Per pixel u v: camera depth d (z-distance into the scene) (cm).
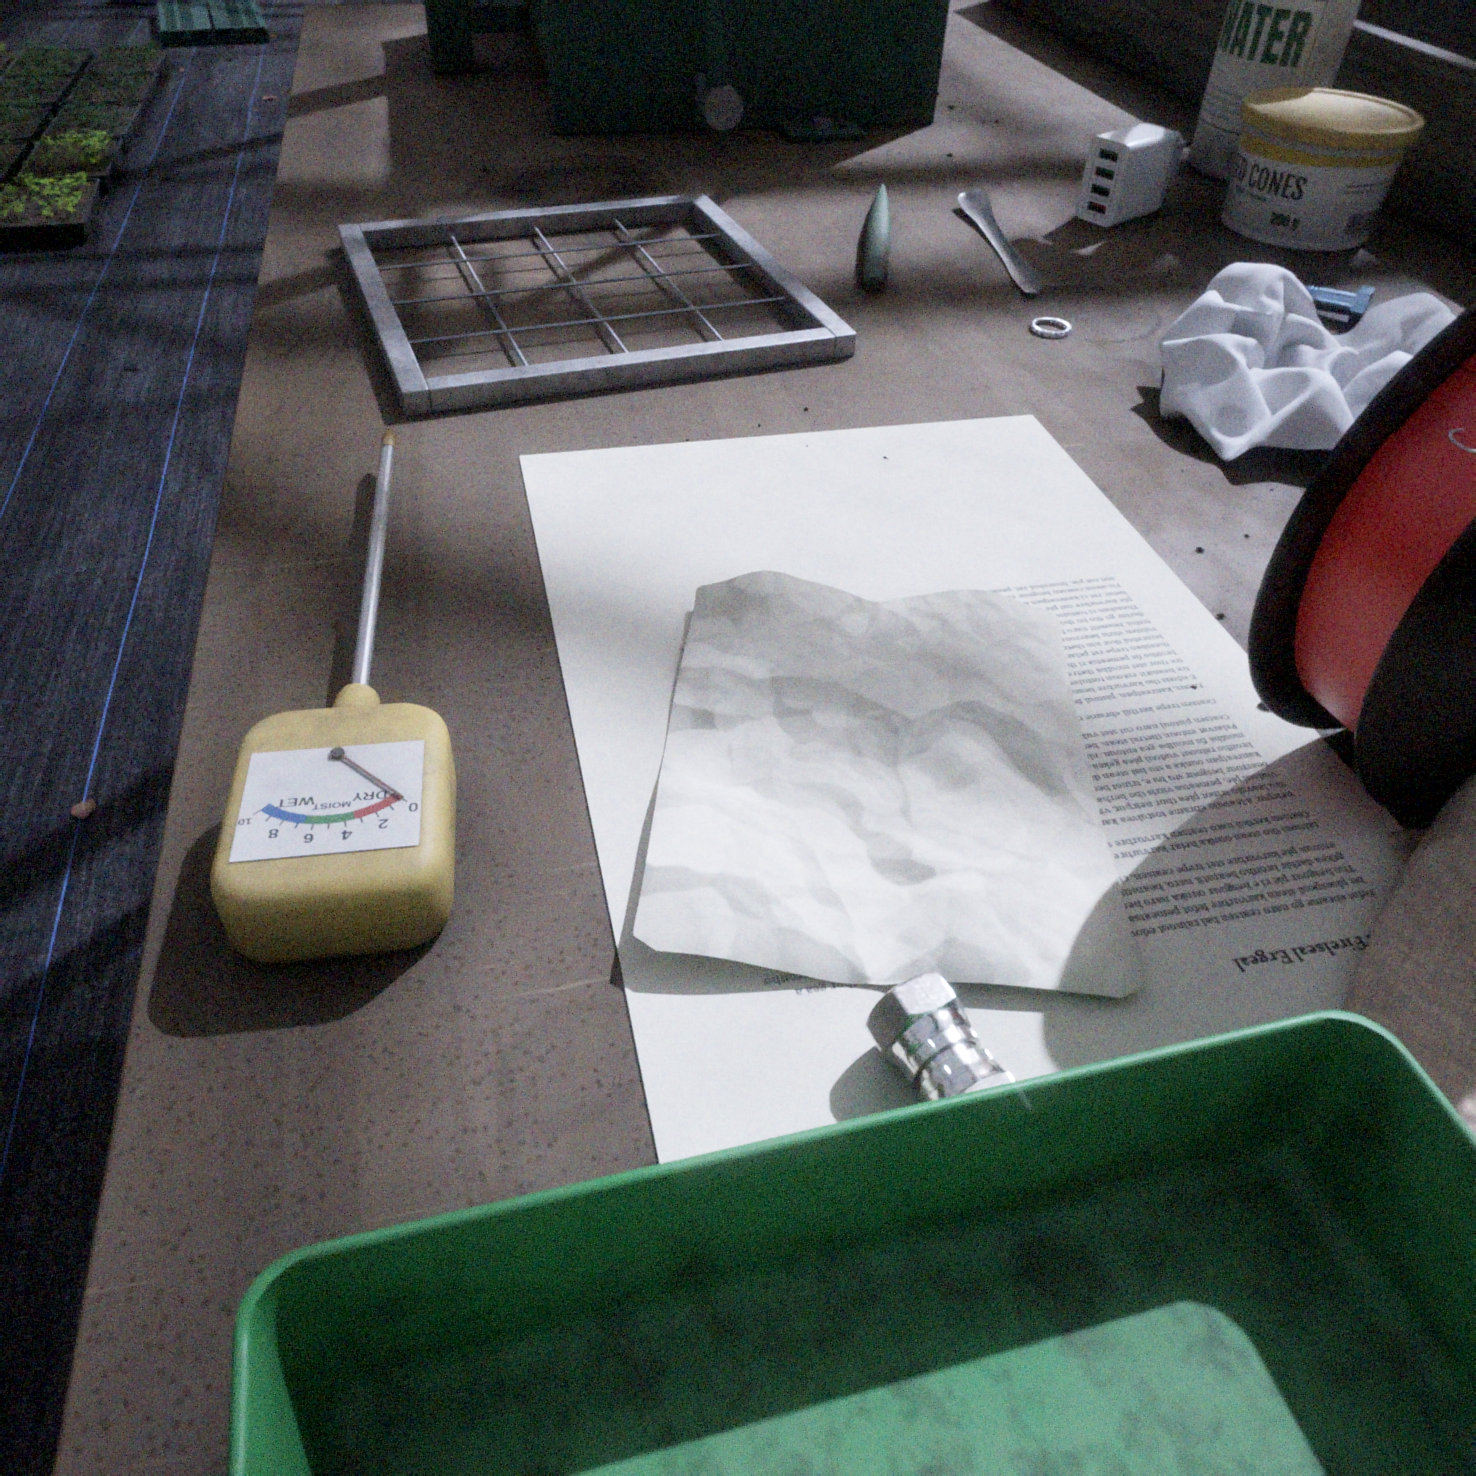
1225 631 42.7
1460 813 33.3
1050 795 35.7
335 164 79.8
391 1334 21.9
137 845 147.7
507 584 43.6
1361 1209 25.1
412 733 33.1
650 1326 23.6
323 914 29.1
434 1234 20.5
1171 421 55.3
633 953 31.0
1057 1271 24.8
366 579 40.7
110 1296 24.2
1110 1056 29.2
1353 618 31.0
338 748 32.3
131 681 171.4
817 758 36.6
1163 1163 26.1
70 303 270.8
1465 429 28.4
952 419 54.7
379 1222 25.5
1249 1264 25.1
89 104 372.7
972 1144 23.4
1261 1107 25.7
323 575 43.6
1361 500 30.2
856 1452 22.1
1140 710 39.2
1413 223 78.1
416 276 65.5
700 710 38.0
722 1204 22.3
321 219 71.8
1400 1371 23.5
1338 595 31.3
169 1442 22.2
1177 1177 26.2
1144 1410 22.8
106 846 147.4
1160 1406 22.9
